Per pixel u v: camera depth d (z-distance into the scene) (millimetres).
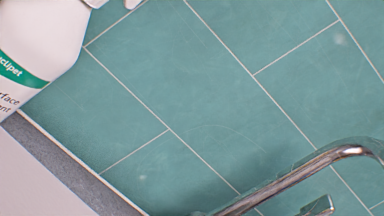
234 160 796
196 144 776
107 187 804
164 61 699
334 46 700
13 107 591
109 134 758
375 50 707
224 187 824
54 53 550
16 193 68
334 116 762
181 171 801
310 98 743
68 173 746
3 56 540
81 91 717
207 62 704
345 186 838
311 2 664
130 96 726
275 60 707
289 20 677
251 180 819
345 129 776
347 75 726
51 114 734
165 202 834
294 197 844
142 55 693
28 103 722
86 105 729
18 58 544
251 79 721
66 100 723
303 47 699
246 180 818
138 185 812
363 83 734
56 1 531
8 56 541
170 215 850
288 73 719
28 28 529
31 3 529
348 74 725
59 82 707
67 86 711
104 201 779
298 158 801
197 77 715
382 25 686
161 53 693
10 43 533
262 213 859
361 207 867
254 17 672
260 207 851
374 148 656
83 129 751
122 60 695
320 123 768
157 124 753
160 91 724
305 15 674
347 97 746
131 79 711
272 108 749
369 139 669
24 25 527
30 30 530
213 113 748
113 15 660
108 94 722
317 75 723
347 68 720
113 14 659
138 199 828
